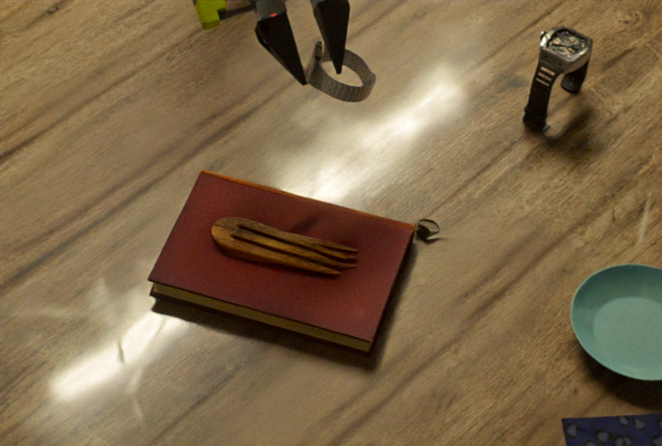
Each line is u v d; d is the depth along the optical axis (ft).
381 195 4.386
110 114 4.562
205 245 4.145
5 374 3.946
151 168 4.426
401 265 4.208
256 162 4.454
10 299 4.103
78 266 4.183
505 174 4.455
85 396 3.909
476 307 4.135
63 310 4.084
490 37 4.834
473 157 4.495
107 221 4.291
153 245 4.240
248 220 4.165
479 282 4.191
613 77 4.733
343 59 4.028
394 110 4.610
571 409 3.931
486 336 4.073
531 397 3.951
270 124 4.556
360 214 4.236
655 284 4.156
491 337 4.071
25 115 4.548
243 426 3.866
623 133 4.578
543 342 4.066
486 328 4.090
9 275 4.155
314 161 4.464
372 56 4.761
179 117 4.563
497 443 3.857
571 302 4.156
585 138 4.560
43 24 4.808
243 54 4.748
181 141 4.499
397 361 4.011
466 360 4.020
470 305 4.139
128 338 4.031
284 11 3.956
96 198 4.345
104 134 4.508
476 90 4.677
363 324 3.989
